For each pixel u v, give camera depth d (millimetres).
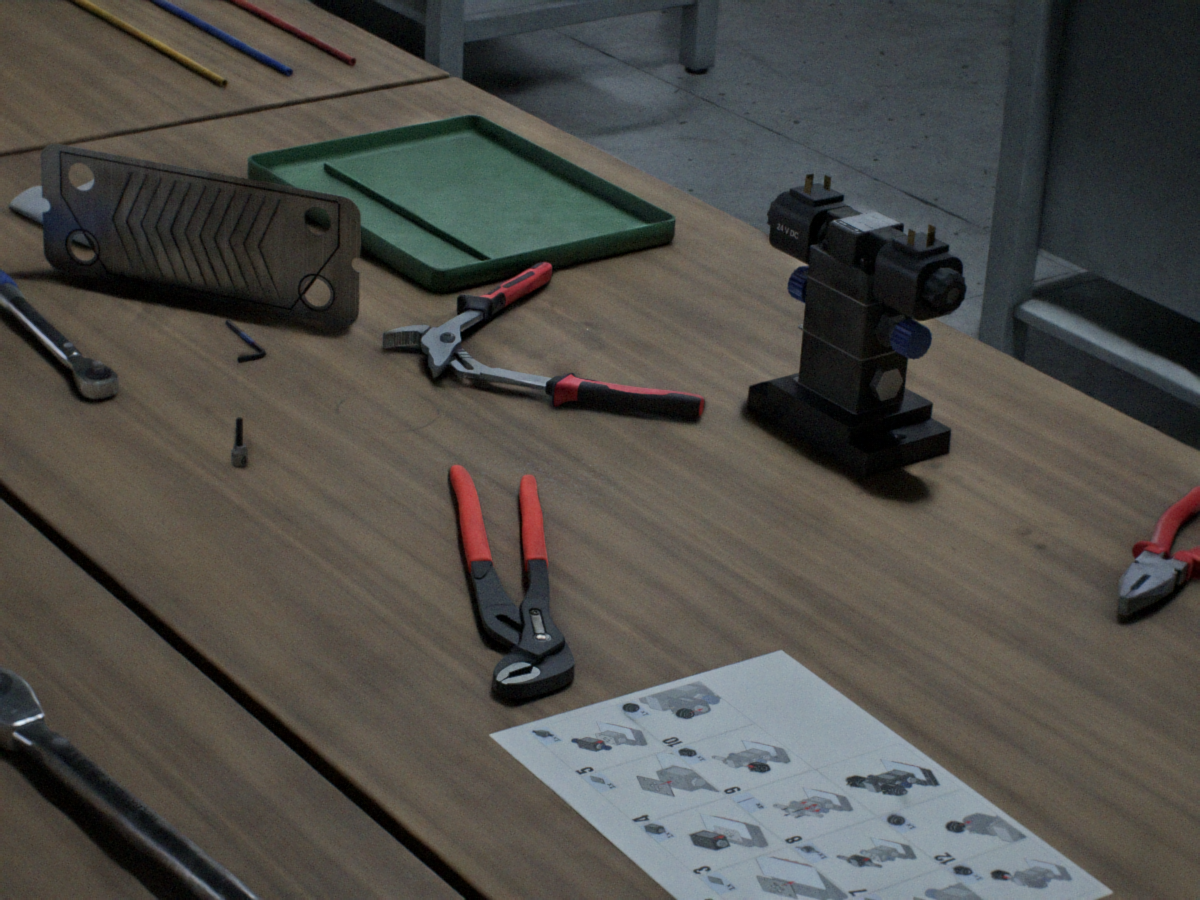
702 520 1954
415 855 1597
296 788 1628
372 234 2338
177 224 2236
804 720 1722
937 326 2279
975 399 2156
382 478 1987
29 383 2098
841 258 2022
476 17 5214
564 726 1702
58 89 2685
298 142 2588
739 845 1597
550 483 1993
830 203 2058
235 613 1806
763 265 2377
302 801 1616
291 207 2195
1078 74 3957
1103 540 1957
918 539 1944
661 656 1784
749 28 5847
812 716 1726
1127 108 3897
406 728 1692
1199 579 1912
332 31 2885
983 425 2115
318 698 1718
